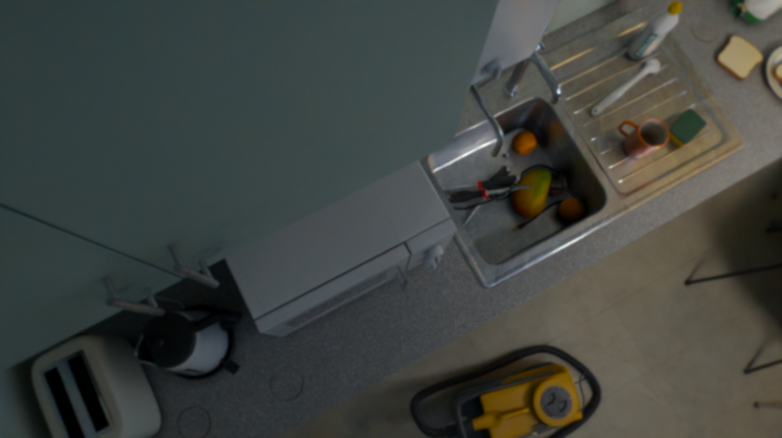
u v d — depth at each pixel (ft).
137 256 2.314
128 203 1.848
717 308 7.594
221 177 2.028
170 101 1.451
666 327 7.529
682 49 5.134
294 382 4.431
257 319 3.671
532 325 7.513
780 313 7.590
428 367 7.374
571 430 7.111
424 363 7.385
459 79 2.306
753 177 8.024
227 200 2.253
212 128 1.683
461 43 2.002
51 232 1.761
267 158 2.078
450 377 7.349
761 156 4.910
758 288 7.663
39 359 3.838
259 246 3.770
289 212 2.793
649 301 7.604
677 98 5.036
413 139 2.717
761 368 7.126
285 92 1.705
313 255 3.761
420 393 6.811
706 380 7.379
